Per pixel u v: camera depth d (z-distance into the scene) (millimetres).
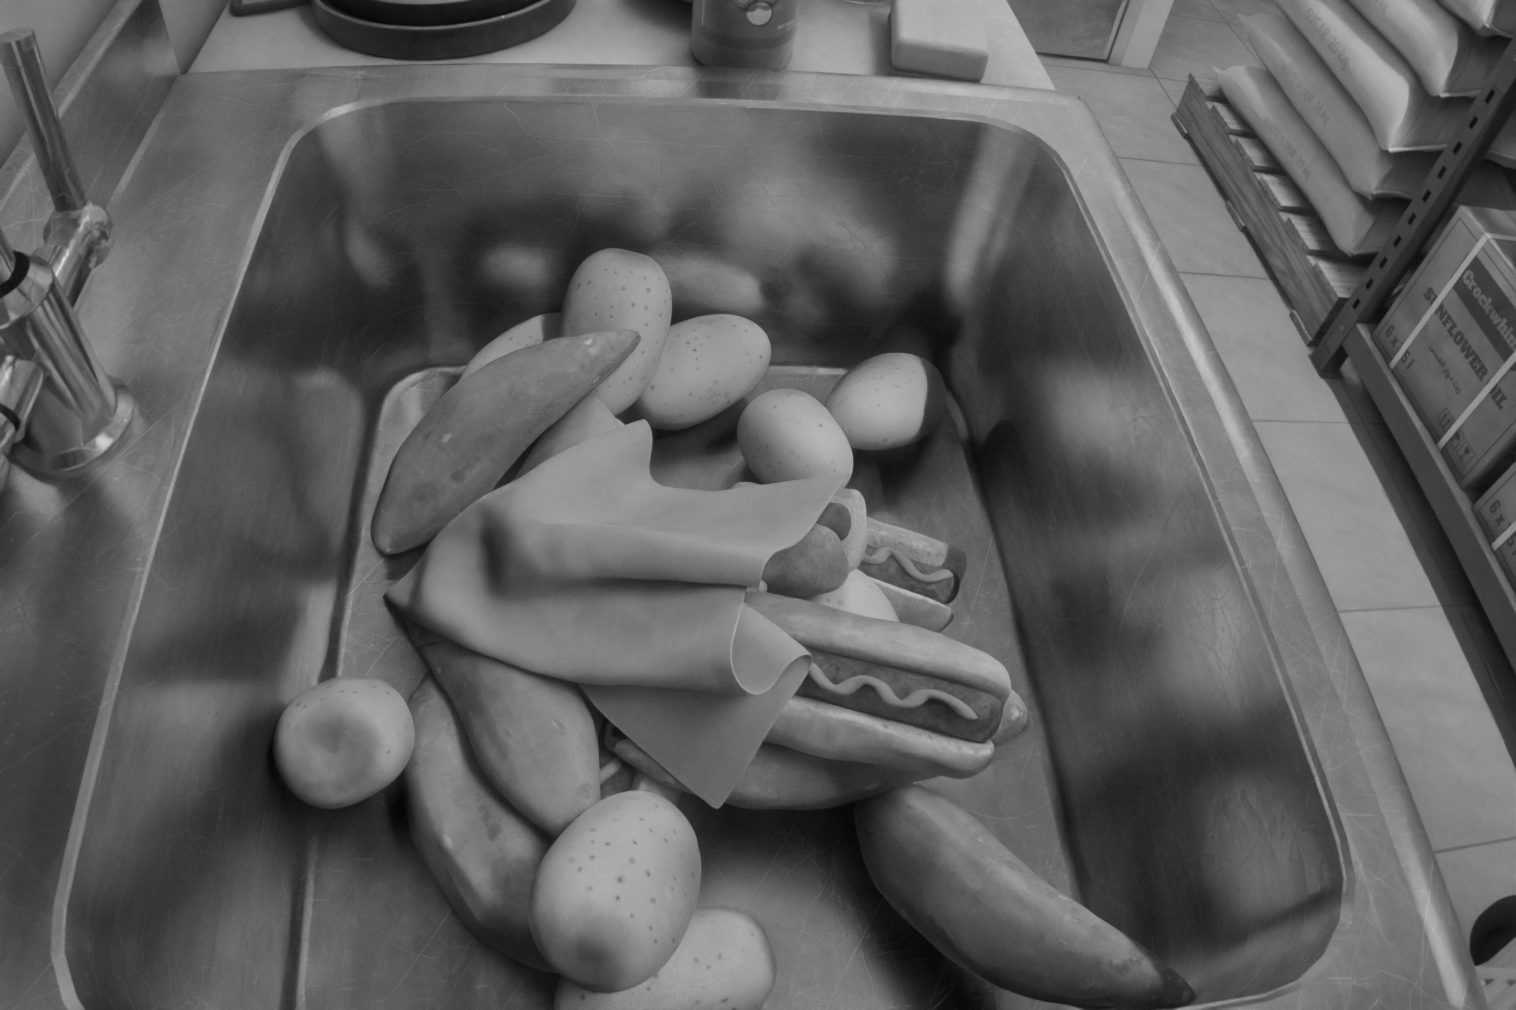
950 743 419
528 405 559
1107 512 509
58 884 279
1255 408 1771
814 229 632
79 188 364
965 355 692
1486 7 1383
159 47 506
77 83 425
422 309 647
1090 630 524
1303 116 1910
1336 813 338
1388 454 1744
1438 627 1521
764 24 579
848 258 652
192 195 472
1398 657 1478
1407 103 1581
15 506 356
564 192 593
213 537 408
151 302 426
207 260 445
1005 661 598
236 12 612
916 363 651
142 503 363
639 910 378
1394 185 1700
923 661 428
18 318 314
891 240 644
